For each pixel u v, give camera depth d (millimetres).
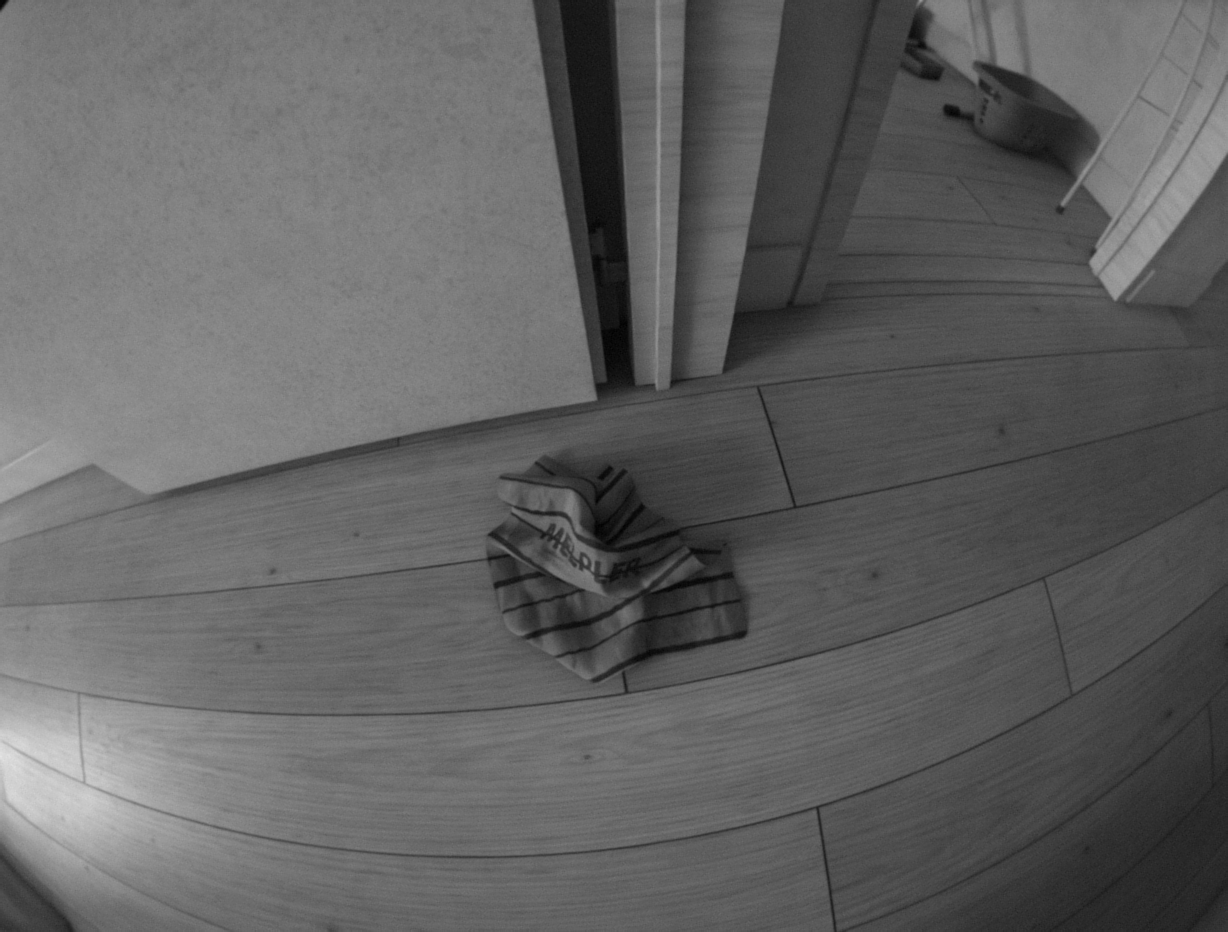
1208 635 467
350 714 514
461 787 481
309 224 321
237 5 146
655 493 618
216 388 457
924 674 513
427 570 586
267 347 429
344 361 482
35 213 172
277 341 426
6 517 635
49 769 407
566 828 463
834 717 502
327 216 321
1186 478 588
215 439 542
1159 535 552
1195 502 568
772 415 656
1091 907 330
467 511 616
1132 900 309
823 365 687
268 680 525
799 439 641
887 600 552
